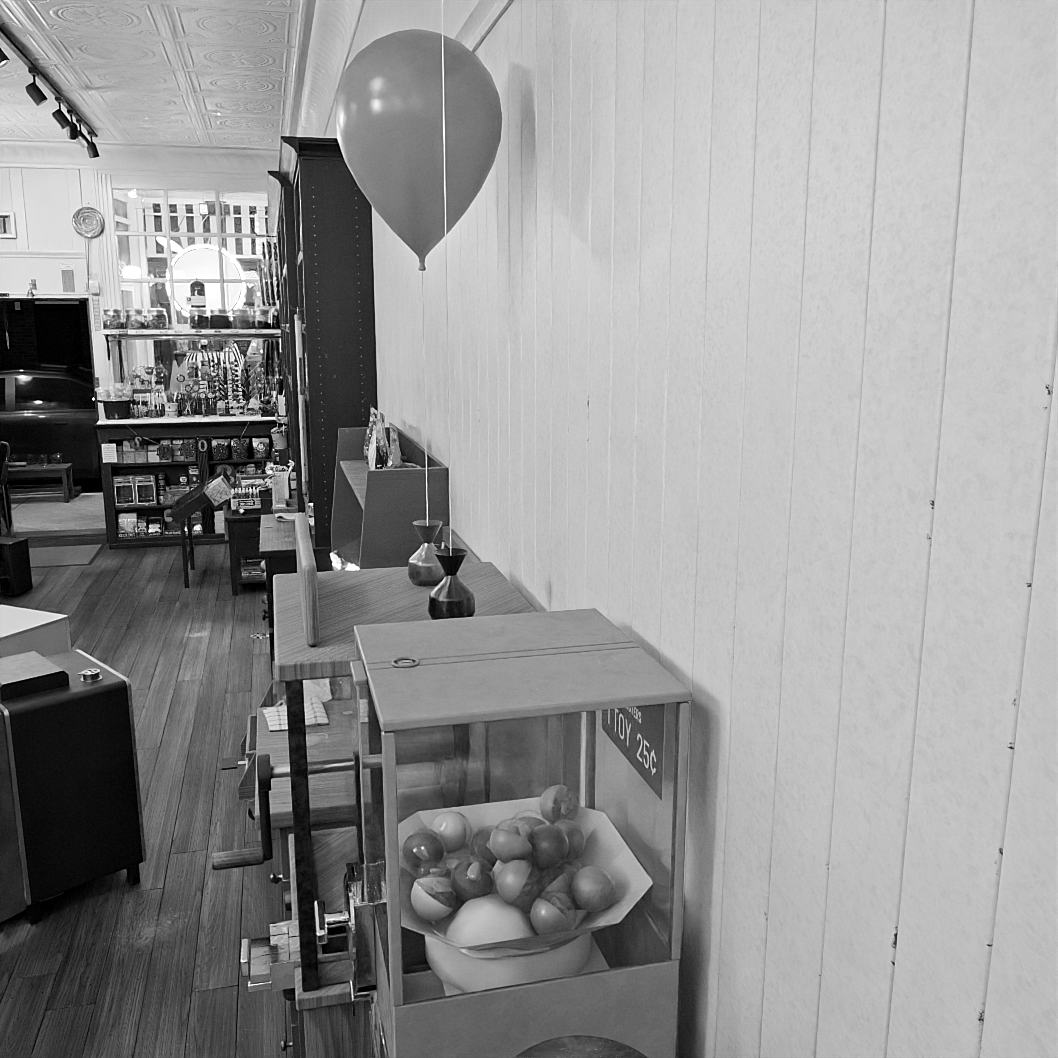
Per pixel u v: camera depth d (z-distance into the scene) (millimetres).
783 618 862
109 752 3141
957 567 634
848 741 769
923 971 689
